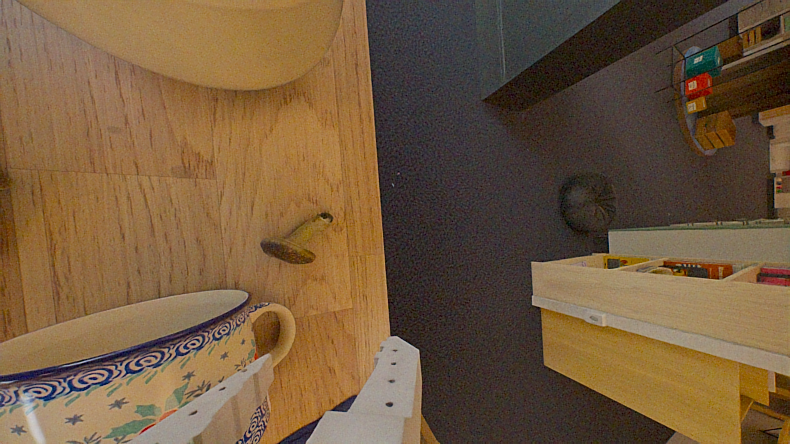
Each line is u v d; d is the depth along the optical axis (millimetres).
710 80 2559
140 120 140
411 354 84
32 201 122
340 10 119
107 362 73
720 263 1242
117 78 136
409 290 1079
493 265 1326
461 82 1226
